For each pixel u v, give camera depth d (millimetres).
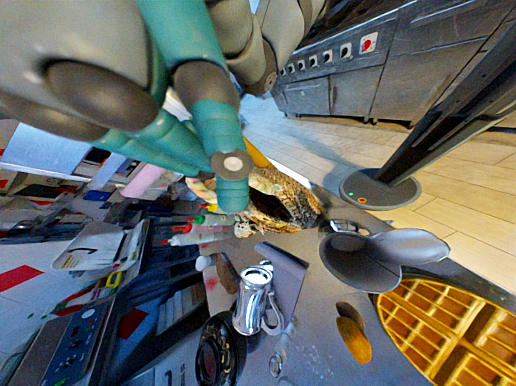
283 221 185
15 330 838
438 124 340
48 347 614
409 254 90
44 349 605
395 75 760
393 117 982
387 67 752
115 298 852
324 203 349
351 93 1031
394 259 95
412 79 728
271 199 426
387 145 1064
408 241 93
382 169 673
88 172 2153
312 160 1421
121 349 1013
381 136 1125
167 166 56
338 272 103
